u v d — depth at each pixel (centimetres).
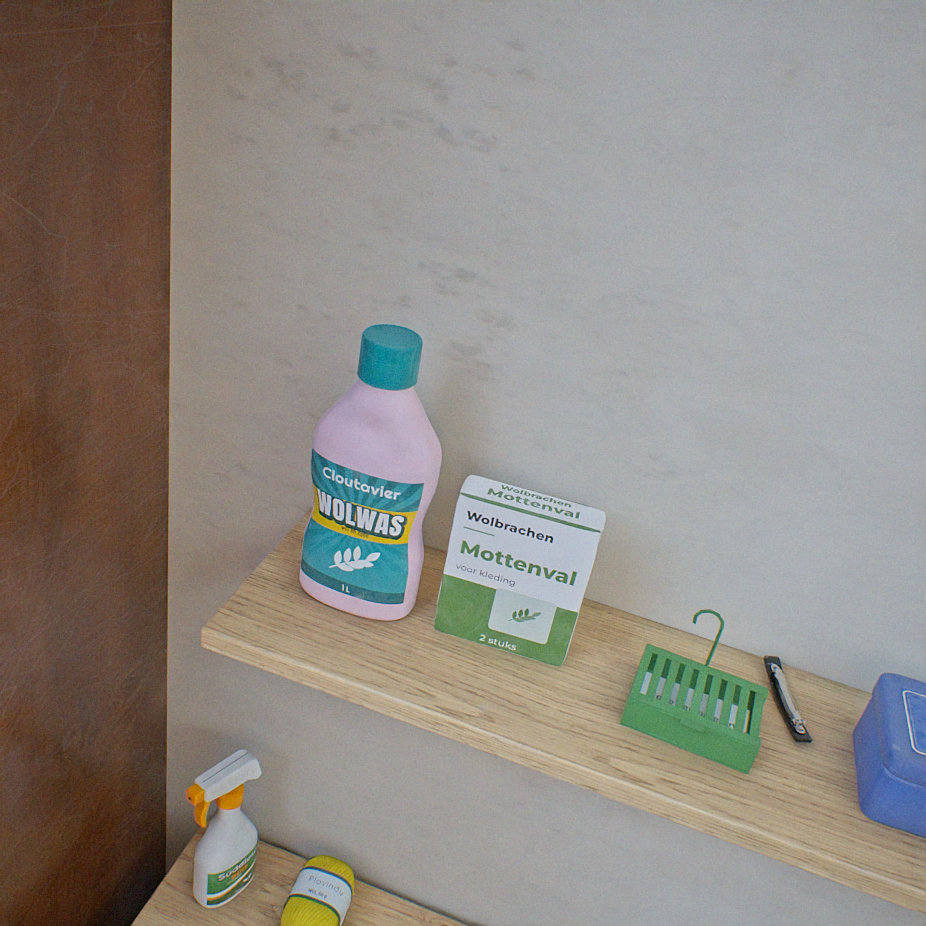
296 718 116.9
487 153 78.2
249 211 87.3
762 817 75.0
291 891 115.6
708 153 73.0
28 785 96.4
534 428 88.5
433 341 87.5
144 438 97.6
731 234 75.2
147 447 98.8
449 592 84.7
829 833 74.8
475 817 115.2
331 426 79.0
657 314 79.9
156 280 90.9
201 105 84.0
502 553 81.2
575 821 110.3
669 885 110.3
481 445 91.0
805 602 88.1
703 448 84.2
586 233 78.7
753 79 69.7
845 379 77.6
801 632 89.6
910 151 68.7
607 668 86.8
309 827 126.0
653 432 85.0
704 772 78.0
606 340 82.4
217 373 96.7
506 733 78.0
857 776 80.0
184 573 111.4
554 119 75.3
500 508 79.1
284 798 124.8
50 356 79.1
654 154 74.2
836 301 75.0
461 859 119.5
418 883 124.3
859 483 81.2
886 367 76.2
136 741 117.8
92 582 96.4
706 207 74.8
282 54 79.6
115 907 127.2
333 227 85.4
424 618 88.4
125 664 108.7
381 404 76.5
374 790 118.6
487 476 92.4
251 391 96.5
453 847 118.9
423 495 80.1
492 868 118.5
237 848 115.3
